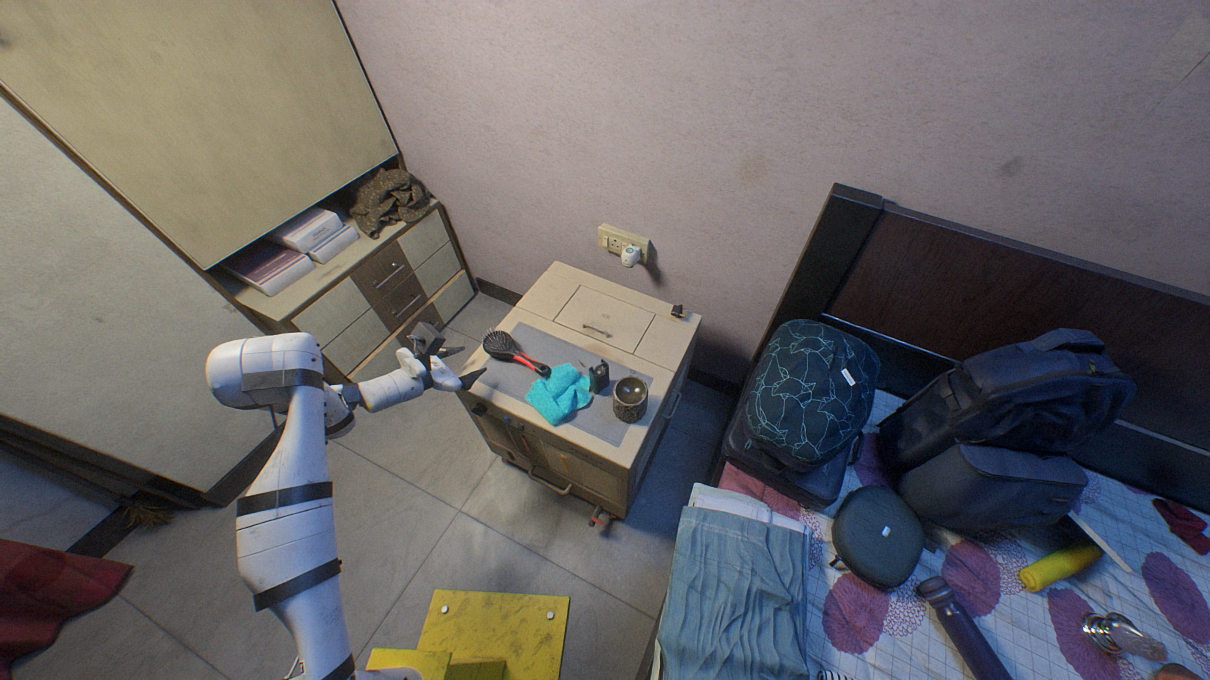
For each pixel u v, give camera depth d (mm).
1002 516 882
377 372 1606
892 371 1182
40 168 813
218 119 1027
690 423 1674
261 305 1248
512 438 1239
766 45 825
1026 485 857
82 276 913
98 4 807
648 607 1285
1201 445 951
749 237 1164
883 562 898
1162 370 880
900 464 1020
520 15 987
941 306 985
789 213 1062
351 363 1501
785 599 811
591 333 1228
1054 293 868
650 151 1101
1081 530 1027
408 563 1316
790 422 915
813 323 1091
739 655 747
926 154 843
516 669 1166
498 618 1234
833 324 1149
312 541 502
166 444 1170
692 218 1199
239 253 1302
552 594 1290
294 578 478
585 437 1028
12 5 726
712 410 1716
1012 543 998
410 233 1537
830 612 888
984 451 879
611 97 1039
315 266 1347
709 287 1369
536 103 1142
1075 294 854
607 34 936
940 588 878
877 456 1113
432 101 1295
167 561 1278
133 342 1029
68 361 939
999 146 785
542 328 1226
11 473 1047
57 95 801
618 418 1064
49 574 1064
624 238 1325
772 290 1266
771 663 742
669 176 1132
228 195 1099
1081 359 815
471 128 1307
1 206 788
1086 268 819
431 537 1365
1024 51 682
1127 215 778
